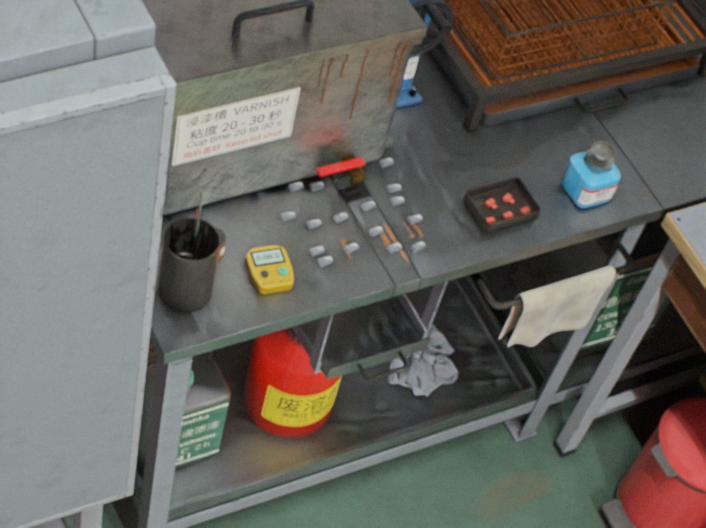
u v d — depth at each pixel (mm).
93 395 2038
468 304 3075
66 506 2294
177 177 2225
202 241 2187
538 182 2417
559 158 2451
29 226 1662
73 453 2157
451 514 2977
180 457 2765
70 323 1864
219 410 2667
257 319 2218
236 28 2070
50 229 1682
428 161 2421
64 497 2266
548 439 3092
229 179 2281
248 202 2342
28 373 1924
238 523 2931
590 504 3013
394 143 2437
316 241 2309
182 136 2144
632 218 2393
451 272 2304
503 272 3122
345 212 2346
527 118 2497
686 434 2750
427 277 2288
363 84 2205
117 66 1561
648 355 3033
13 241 1673
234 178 2284
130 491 2335
